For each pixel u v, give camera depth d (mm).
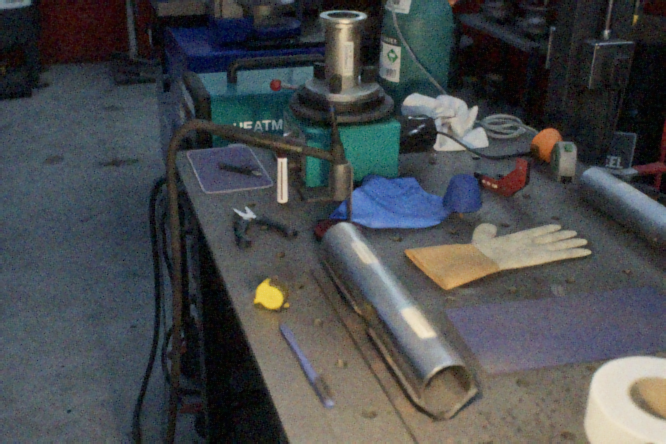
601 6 1898
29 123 4478
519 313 1120
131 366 2468
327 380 980
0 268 2999
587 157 2068
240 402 2324
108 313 2736
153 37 3219
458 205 1369
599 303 1149
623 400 871
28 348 2542
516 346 1047
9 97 4859
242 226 1329
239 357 2266
